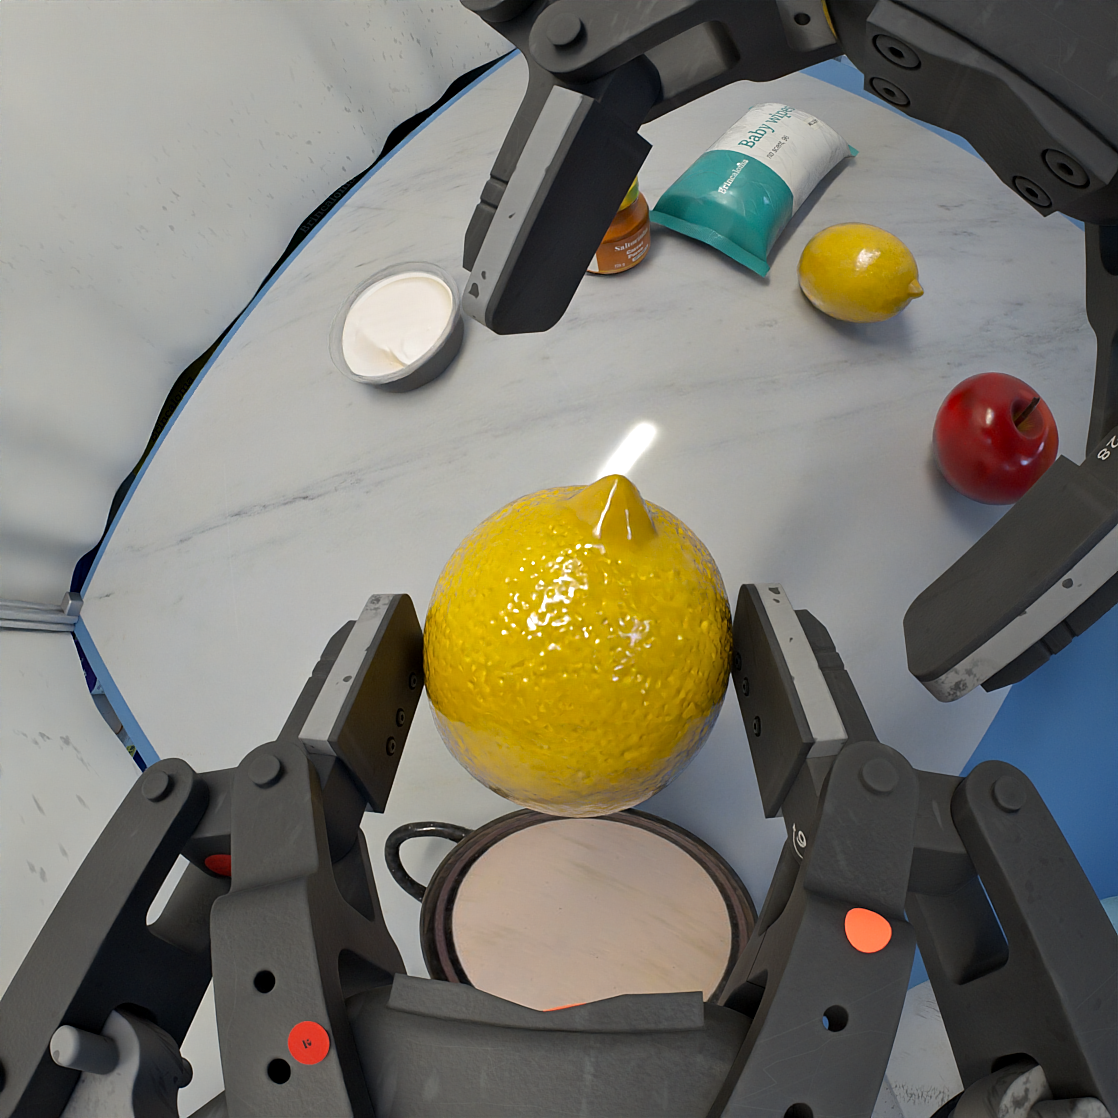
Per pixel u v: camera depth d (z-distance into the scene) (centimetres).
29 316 24.7
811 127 25.4
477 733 7.9
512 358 32.2
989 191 25.7
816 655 7.4
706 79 5.2
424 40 33.5
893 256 20.6
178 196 28.0
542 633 7.0
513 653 7.2
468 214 35.3
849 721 6.3
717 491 27.9
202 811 5.9
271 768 5.9
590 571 7.1
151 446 57.9
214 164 28.9
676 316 30.1
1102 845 17.8
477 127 37.3
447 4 31.5
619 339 30.7
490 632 7.4
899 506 25.3
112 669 37.3
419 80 36.4
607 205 6.8
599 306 31.4
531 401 31.4
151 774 5.8
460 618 7.8
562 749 7.3
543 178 5.6
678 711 7.3
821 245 23.2
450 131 38.0
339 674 7.7
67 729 32.2
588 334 31.2
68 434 32.2
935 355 25.8
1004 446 18.2
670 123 32.9
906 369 26.2
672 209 29.3
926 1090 13.3
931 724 23.0
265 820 5.4
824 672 7.1
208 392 38.9
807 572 26.1
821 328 27.8
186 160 26.6
